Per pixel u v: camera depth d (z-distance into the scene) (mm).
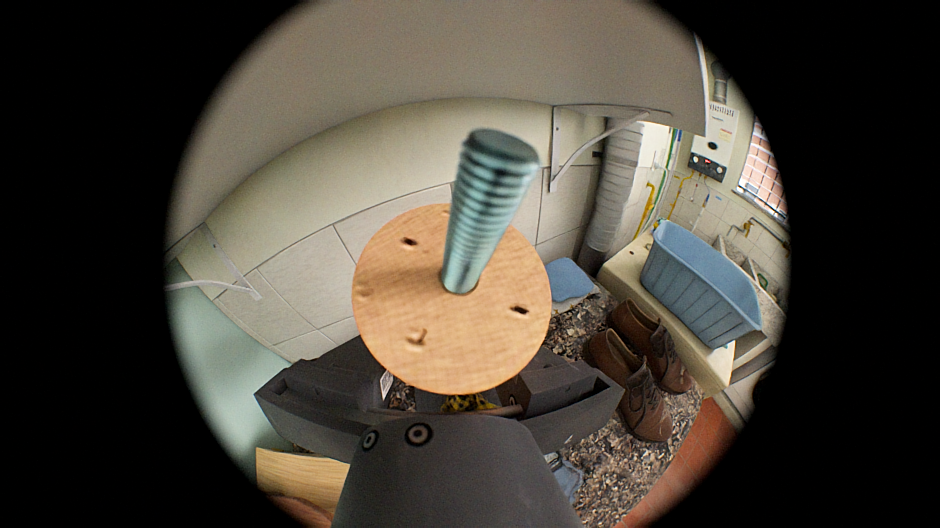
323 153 145
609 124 266
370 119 151
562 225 444
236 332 139
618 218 378
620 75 57
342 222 211
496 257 53
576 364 61
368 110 130
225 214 82
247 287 146
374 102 113
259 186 109
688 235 291
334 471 75
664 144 490
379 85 81
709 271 233
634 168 284
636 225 820
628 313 279
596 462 129
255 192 108
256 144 50
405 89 106
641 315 274
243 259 130
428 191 249
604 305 381
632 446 124
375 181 203
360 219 223
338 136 143
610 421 180
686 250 306
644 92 66
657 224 487
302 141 117
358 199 205
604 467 116
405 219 52
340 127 138
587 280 400
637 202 643
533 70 88
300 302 232
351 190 193
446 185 255
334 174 169
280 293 200
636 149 251
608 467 113
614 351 261
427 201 258
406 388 285
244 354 140
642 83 53
